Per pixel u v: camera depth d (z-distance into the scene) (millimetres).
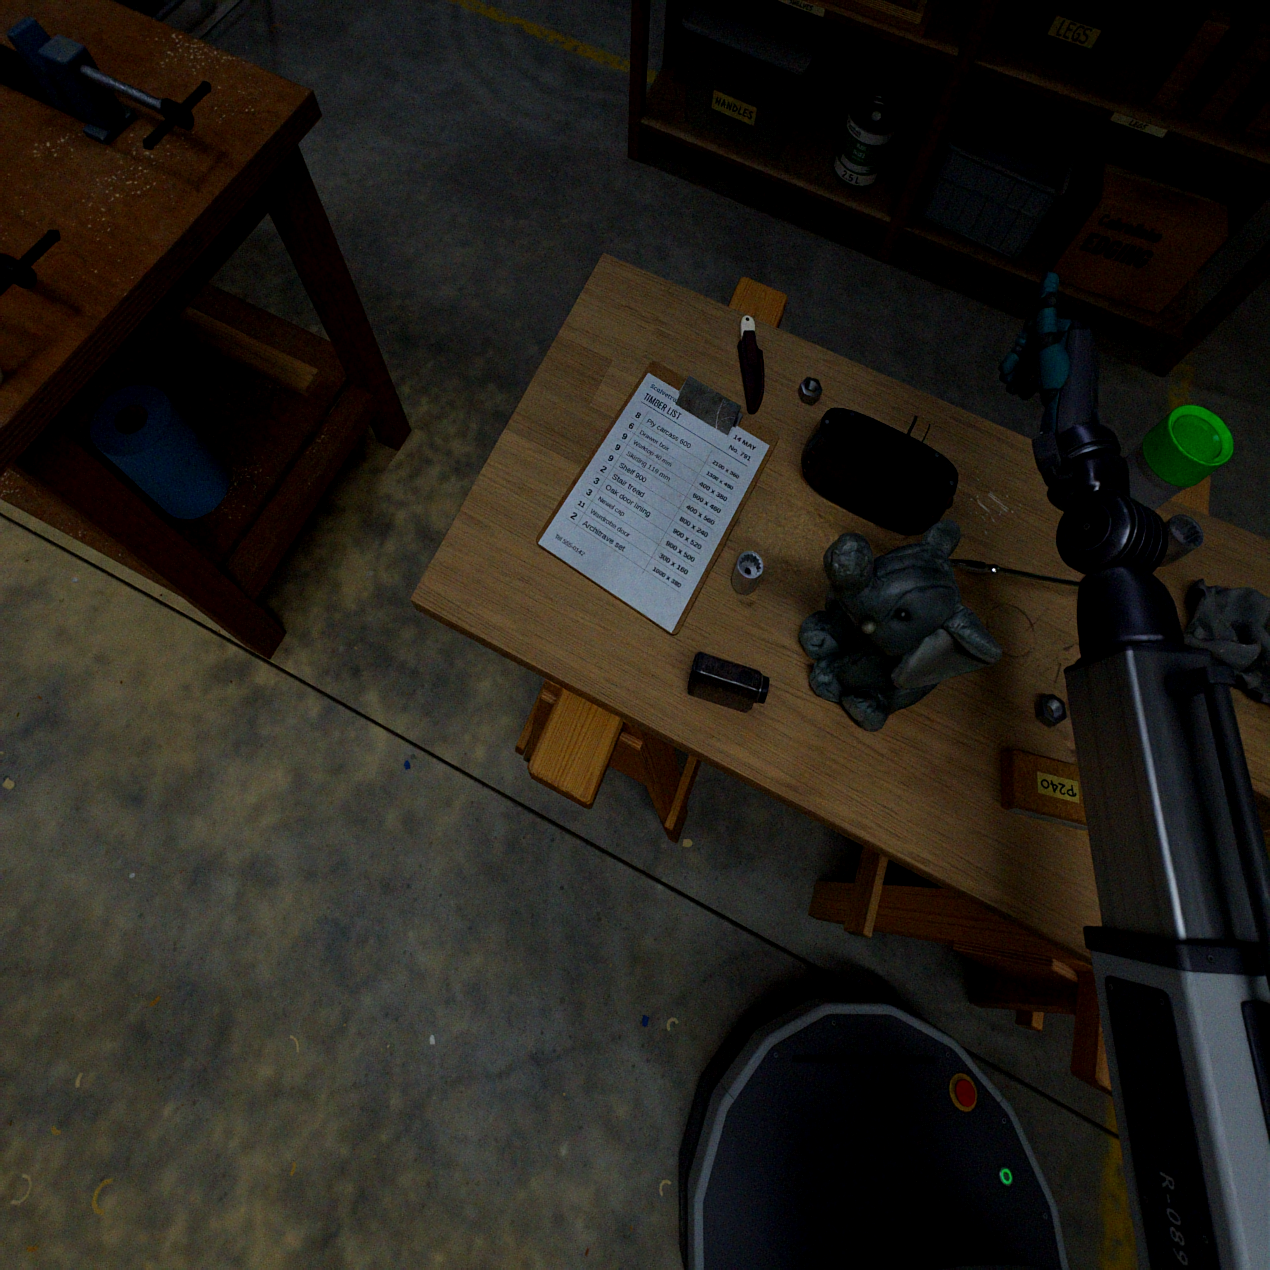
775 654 794
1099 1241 1191
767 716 766
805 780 742
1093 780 531
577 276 1952
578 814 1404
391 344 1823
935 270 2048
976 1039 1294
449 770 1420
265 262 1904
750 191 2128
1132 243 1746
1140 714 490
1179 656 503
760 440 899
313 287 1276
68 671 1449
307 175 1127
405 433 1701
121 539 1026
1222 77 1466
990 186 1791
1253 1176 404
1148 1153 456
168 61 1034
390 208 2010
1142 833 480
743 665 718
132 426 1234
